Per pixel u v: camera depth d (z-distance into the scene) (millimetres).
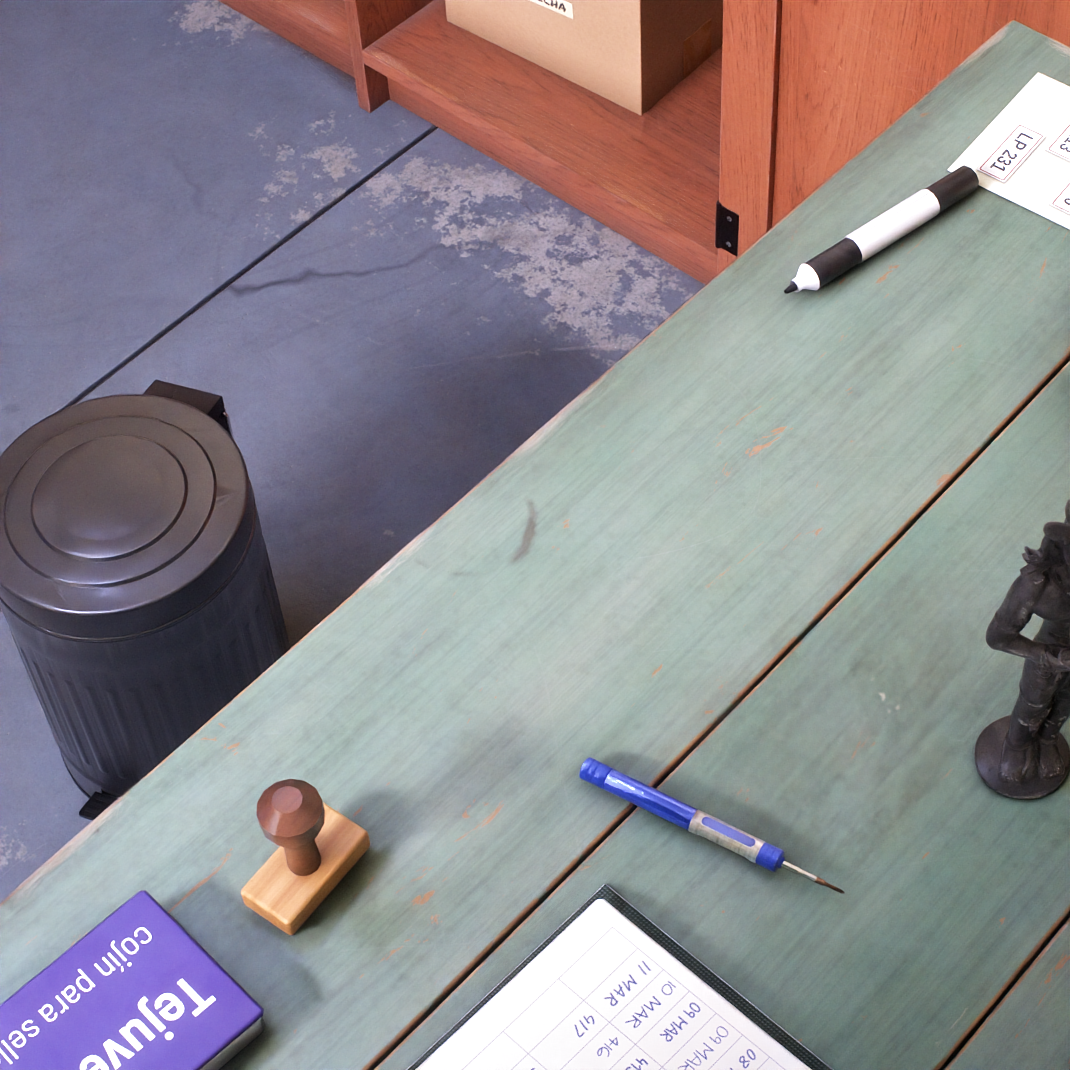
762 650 905
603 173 2044
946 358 1004
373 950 826
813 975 809
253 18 2357
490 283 2081
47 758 1764
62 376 2035
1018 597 763
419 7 2215
